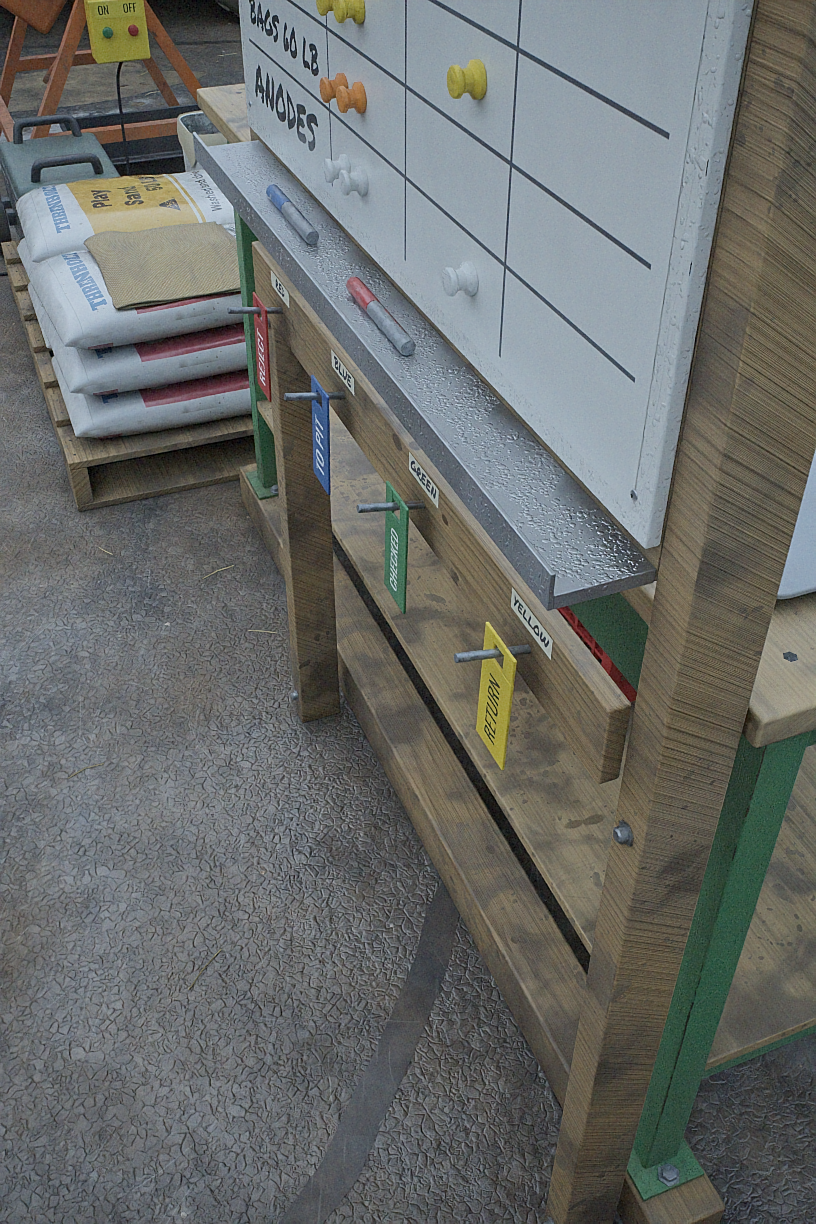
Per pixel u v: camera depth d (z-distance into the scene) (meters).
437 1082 1.538
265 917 1.733
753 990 1.306
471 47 0.811
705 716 0.822
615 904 0.965
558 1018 1.509
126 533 2.464
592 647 1.626
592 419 0.778
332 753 1.986
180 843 1.838
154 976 1.657
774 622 0.918
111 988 1.642
